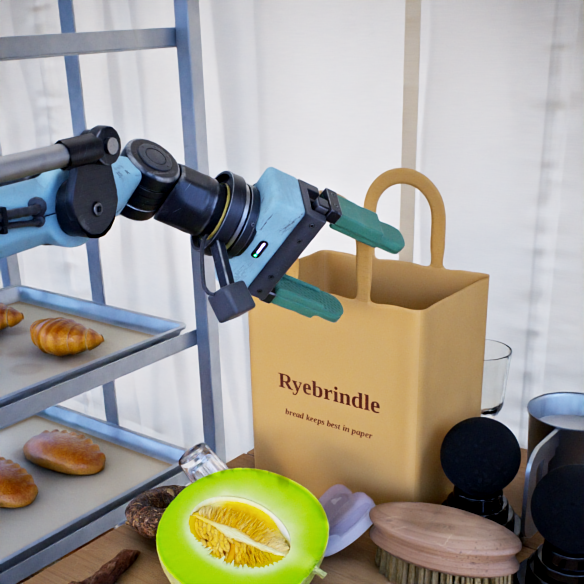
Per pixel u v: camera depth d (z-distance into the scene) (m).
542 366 1.151
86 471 1.423
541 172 1.068
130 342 1.350
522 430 1.201
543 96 1.037
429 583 0.820
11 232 0.569
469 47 1.073
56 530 1.242
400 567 0.828
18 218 0.572
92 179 0.595
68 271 1.687
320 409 0.929
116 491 1.379
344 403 0.906
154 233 1.510
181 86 1.201
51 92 1.558
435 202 0.925
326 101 1.206
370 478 0.917
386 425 0.882
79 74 1.328
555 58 1.014
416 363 0.836
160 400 1.647
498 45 1.050
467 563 0.785
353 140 1.206
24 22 1.535
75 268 1.673
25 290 1.577
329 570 0.860
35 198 0.577
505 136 1.081
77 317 1.473
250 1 1.224
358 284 0.847
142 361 1.268
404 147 1.168
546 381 1.155
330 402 0.917
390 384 0.862
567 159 1.043
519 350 1.164
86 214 0.596
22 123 1.635
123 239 1.566
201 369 1.361
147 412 1.682
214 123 1.340
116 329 1.408
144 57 1.393
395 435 0.879
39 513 1.326
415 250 1.210
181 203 0.697
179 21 1.167
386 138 1.180
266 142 1.282
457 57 1.086
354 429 0.909
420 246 1.203
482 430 0.842
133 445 1.519
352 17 1.148
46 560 1.209
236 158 1.330
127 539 0.925
